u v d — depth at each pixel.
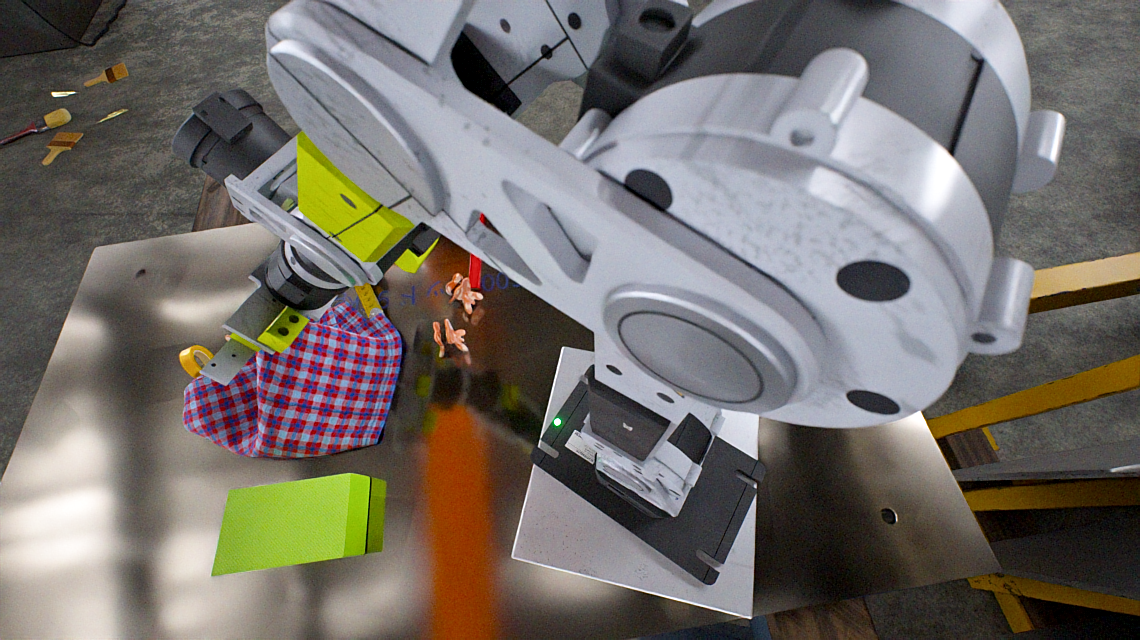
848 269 0.059
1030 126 0.077
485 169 0.075
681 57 0.078
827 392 0.087
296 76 0.079
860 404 0.084
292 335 0.343
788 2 0.071
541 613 0.399
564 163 0.069
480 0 0.123
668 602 0.398
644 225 0.067
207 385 0.477
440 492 0.449
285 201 0.282
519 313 0.535
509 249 0.108
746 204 0.059
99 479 0.471
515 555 0.406
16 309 1.353
